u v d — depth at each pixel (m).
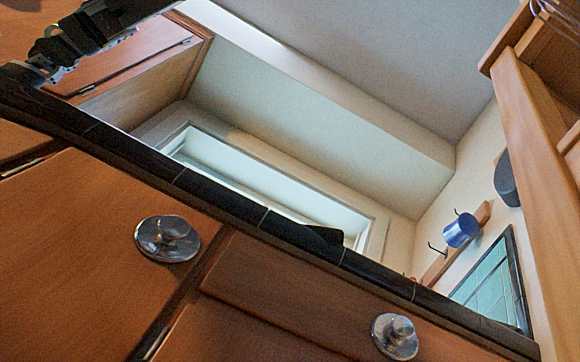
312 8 2.091
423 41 2.167
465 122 2.341
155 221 0.680
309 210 2.021
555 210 0.273
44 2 1.402
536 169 0.324
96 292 0.558
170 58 1.587
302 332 0.691
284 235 0.796
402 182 2.149
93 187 0.664
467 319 0.903
